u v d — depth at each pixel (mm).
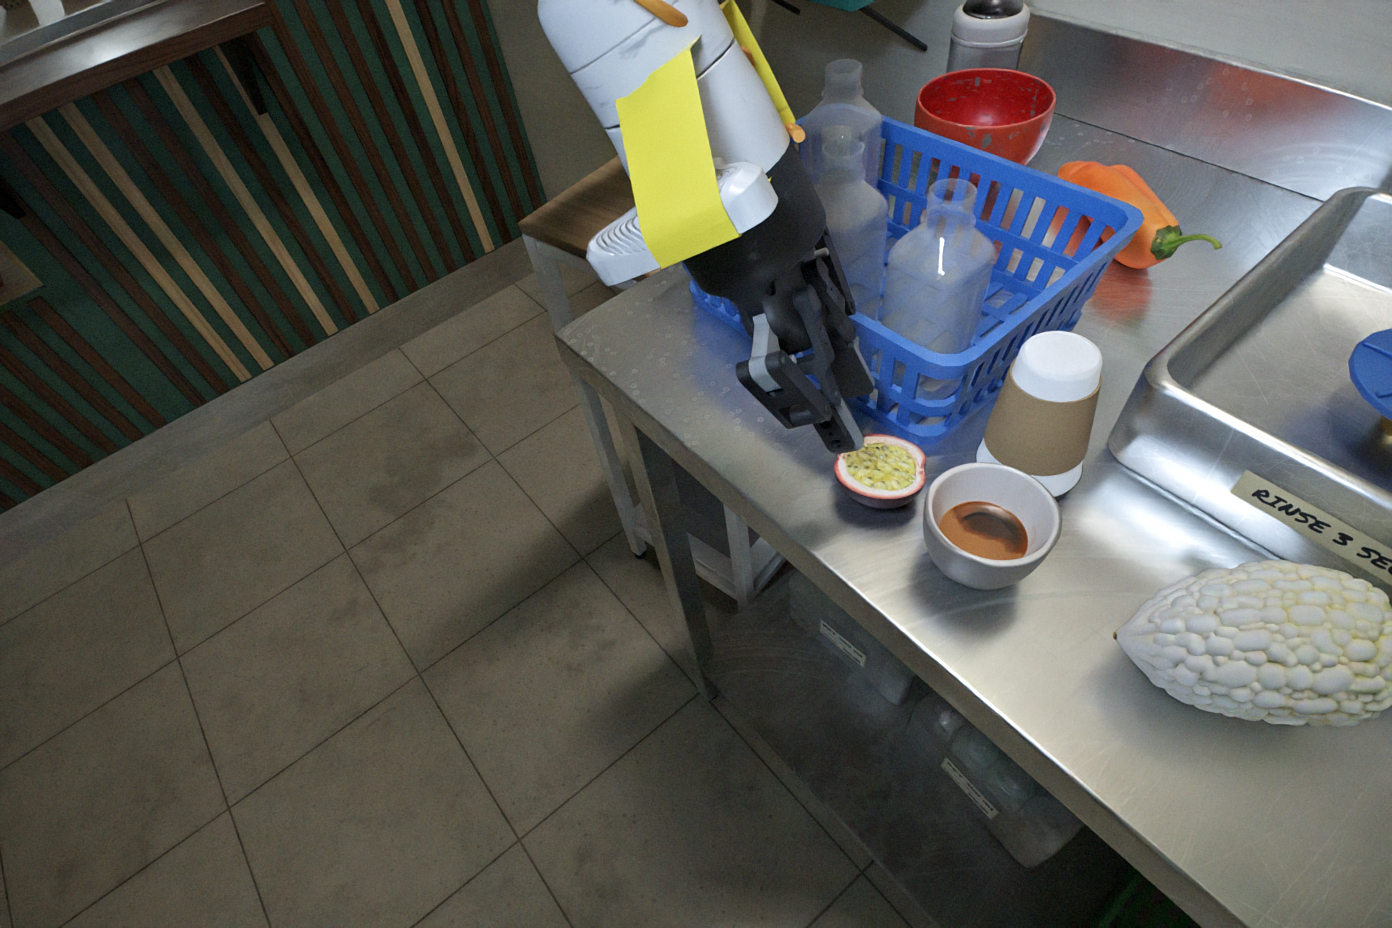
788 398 361
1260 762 351
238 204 1593
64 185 1381
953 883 921
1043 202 666
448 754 1290
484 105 1803
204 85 1426
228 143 1515
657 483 774
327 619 1504
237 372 1801
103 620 1576
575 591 1472
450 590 1512
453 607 1484
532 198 2042
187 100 1423
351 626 1486
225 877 1201
